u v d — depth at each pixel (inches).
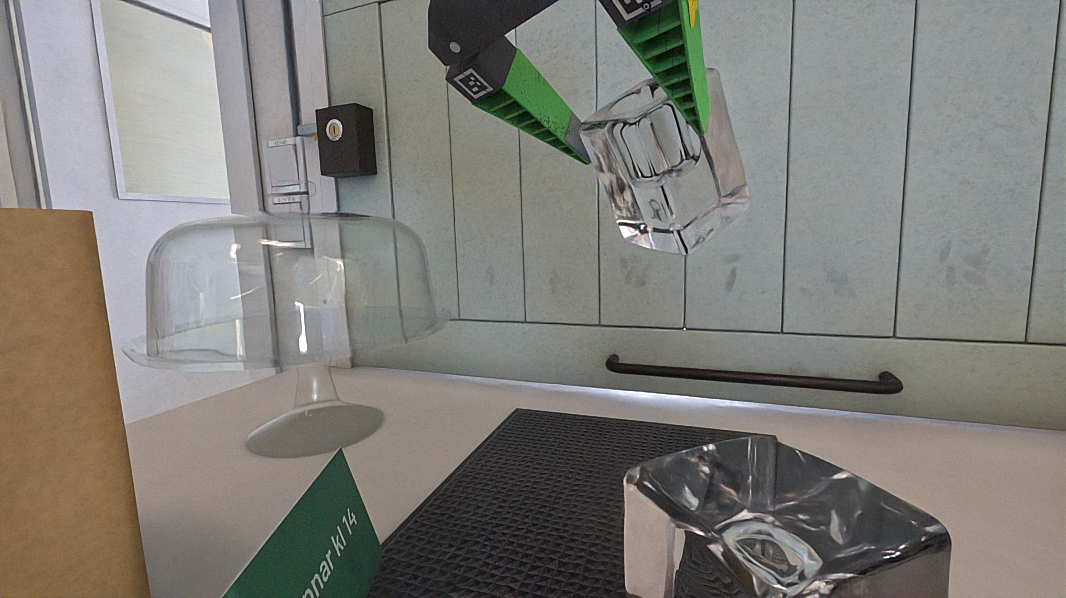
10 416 5.37
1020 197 15.18
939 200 15.97
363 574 9.44
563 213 21.01
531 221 21.63
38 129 47.68
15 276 5.39
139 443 17.32
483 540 10.96
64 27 49.01
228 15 28.60
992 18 14.86
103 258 52.50
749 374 17.38
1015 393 15.76
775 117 17.45
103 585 6.19
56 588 5.78
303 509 8.19
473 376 23.76
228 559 10.75
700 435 16.18
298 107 28.22
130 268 54.83
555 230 21.25
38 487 5.61
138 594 6.58
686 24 8.00
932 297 16.39
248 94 29.07
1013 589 9.10
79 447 5.94
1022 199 15.16
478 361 23.51
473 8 8.48
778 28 17.05
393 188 24.24
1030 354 15.48
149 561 10.76
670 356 19.91
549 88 11.76
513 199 21.82
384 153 23.98
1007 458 14.12
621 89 19.38
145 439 17.67
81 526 5.97
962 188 15.69
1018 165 15.09
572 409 19.29
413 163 23.60
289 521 7.72
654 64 9.14
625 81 19.28
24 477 5.50
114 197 53.28
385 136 23.84
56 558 5.77
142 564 6.67
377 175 24.32
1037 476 13.07
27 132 48.22
